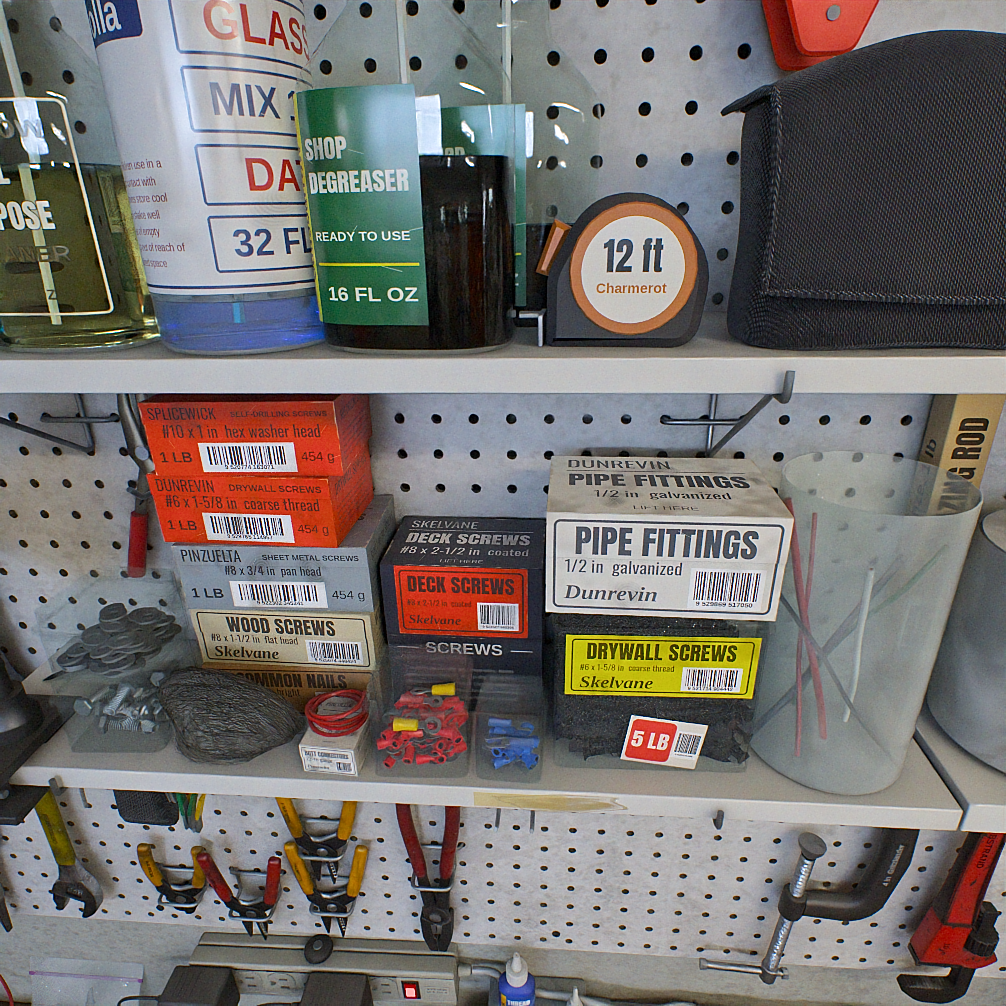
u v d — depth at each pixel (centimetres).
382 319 29.2
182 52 25.5
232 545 40.4
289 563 40.5
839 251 26.2
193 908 66.6
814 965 64.5
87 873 64.9
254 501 39.2
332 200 27.7
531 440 45.2
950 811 37.5
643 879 61.5
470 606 41.9
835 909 57.3
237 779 40.8
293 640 42.9
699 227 39.1
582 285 29.5
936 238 25.8
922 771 40.1
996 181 25.0
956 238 25.8
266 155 27.9
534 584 40.9
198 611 42.6
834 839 57.7
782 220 26.0
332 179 27.3
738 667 37.1
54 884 64.4
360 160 26.8
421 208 27.1
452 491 47.2
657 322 29.6
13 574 53.0
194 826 57.1
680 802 38.8
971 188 25.1
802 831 57.6
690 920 63.3
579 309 30.0
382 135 26.3
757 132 27.4
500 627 42.3
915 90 24.0
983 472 40.8
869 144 24.8
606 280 29.2
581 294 29.6
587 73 36.5
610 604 35.5
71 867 63.7
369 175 26.9
